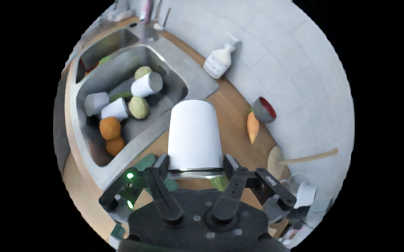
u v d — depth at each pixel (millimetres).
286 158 385
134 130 347
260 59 238
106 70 226
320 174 218
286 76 211
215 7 170
